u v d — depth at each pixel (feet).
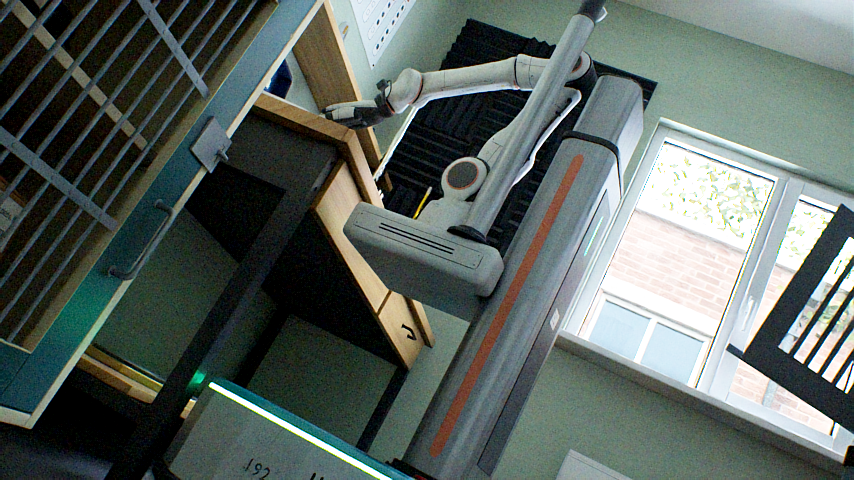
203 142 3.502
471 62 10.682
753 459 8.287
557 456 8.504
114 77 3.874
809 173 9.677
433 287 4.818
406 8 9.274
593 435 8.558
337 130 4.493
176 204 3.531
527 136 4.708
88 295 3.206
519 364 4.351
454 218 4.983
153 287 6.745
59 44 2.574
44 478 3.787
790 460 8.245
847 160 9.614
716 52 10.465
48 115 3.629
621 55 10.599
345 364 9.181
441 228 4.954
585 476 8.095
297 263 6.241
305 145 4.627
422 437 4.188
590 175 4.699
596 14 5.085
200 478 3.752
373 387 9.032
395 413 8.881
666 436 8.475
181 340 7.551
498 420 4.308
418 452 4.151
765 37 10.258
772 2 9.676
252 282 4.264
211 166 3.639
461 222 4.985
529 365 4.518
